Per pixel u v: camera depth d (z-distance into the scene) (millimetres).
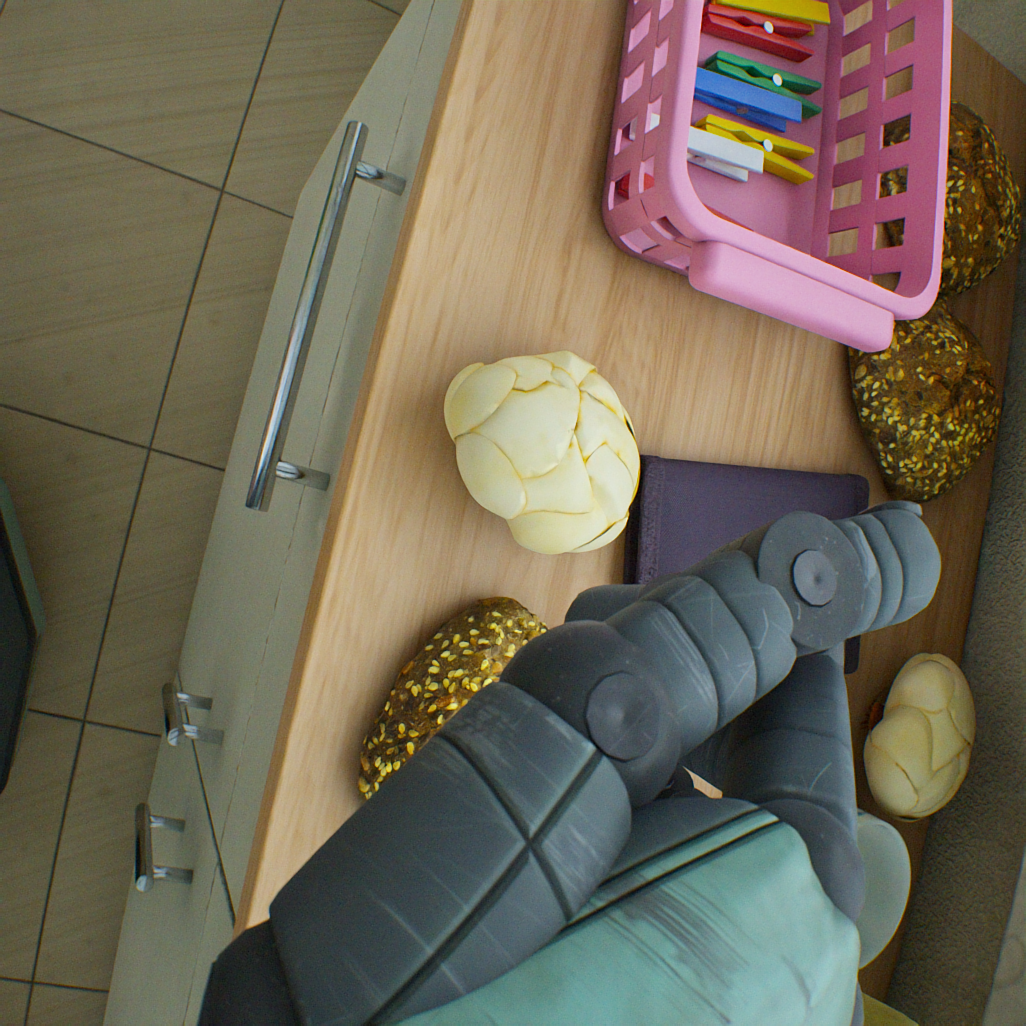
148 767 1046
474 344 373
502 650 344
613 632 123
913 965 482
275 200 1115
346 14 1153
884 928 422
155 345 1053
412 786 107
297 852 340
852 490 446
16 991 971
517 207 381
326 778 345
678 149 322
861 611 135
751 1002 96
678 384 417
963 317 508
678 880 103
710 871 104
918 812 424
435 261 365
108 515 1030
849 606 134
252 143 1102
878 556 140
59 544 1005
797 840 109
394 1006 89
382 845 101
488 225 375
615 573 402
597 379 346
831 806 119
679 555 397
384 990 90
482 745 109
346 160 435
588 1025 89
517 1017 88
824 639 131
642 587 194
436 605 365
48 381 1000
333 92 1146
